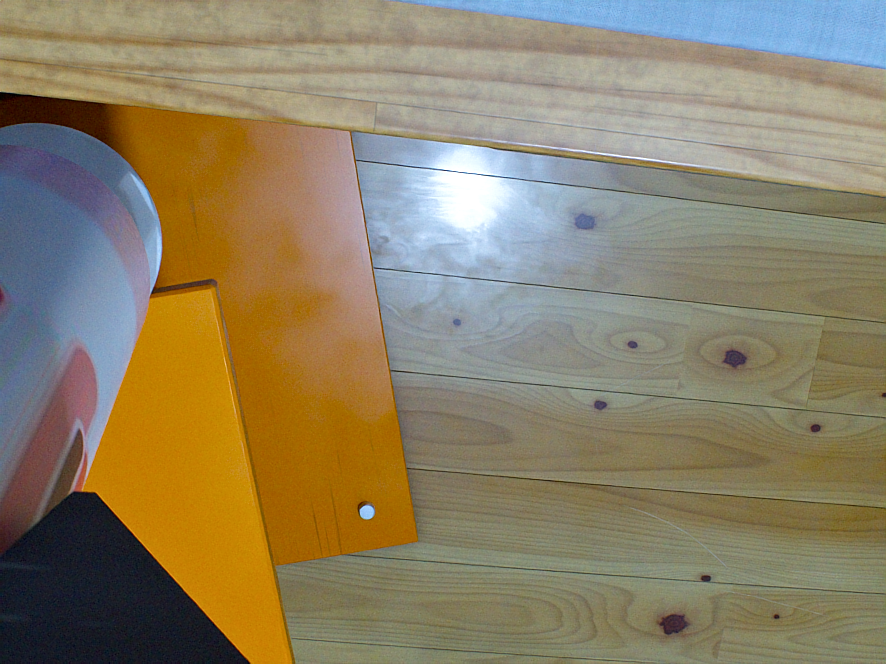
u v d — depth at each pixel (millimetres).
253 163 1191
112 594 53
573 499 1330
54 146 136
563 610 1365
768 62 368
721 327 1292
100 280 114
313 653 1352
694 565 1365
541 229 1247
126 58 351
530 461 1313
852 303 1298
